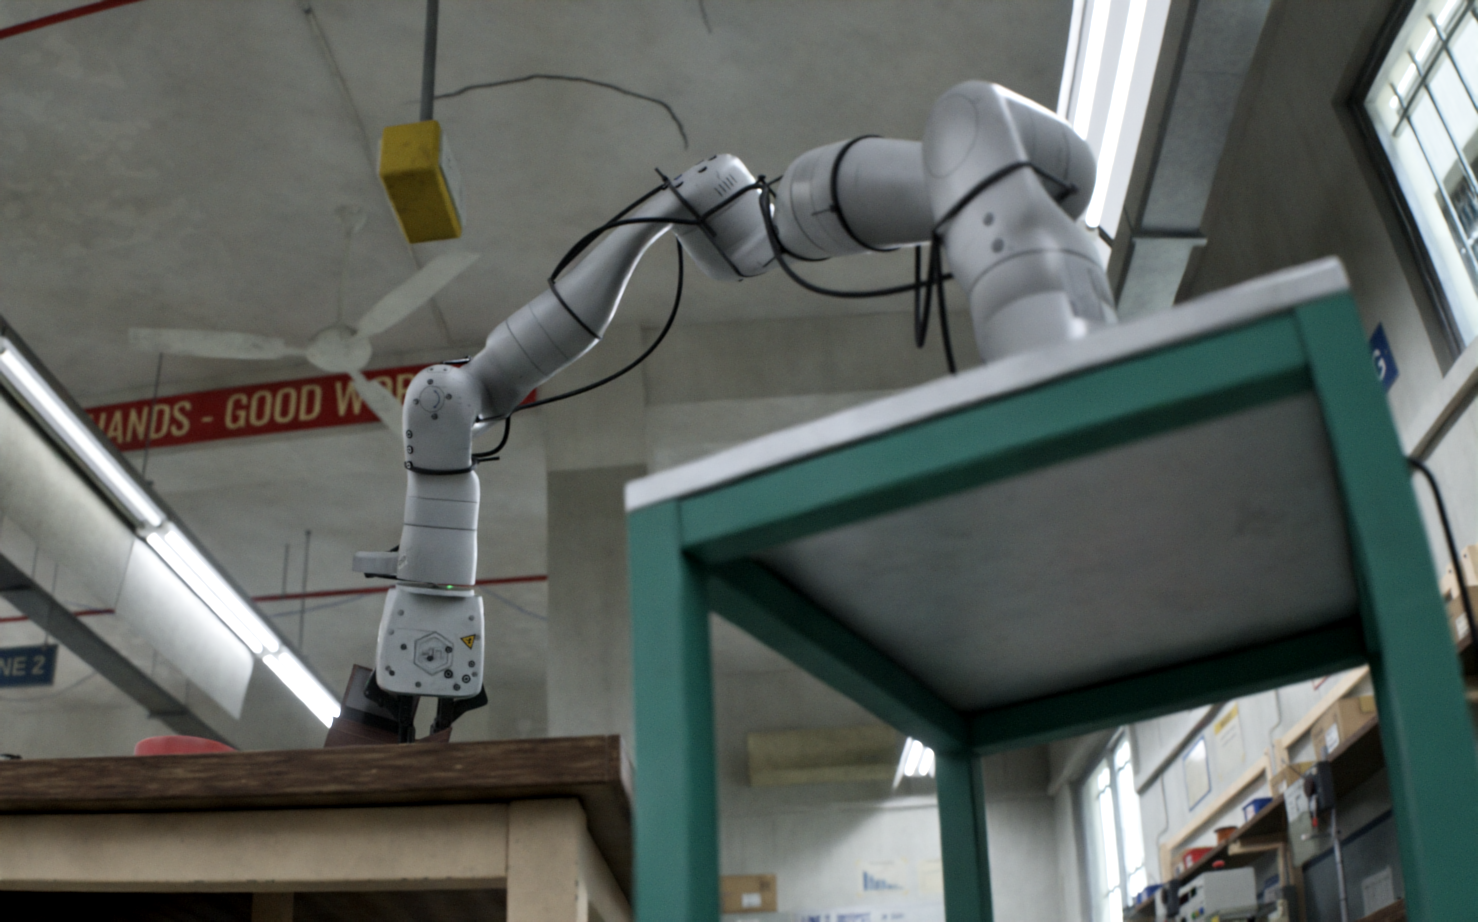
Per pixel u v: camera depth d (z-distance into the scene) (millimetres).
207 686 5530
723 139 3919
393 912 1399
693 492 608
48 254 4482
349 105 3799
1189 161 3120
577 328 1201
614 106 3805
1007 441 509
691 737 574
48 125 3846
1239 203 3715
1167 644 765
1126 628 743
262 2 3403
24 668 5729
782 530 582
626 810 980
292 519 6461
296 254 4529
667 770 571
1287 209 3328
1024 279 699
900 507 558
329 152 4027
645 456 4690
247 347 4074
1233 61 2732
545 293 1214
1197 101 2894
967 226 745
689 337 4866
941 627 749
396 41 3564
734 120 3832
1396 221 2719
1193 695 783
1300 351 429
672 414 4839
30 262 4521
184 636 5286
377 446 5105
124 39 3513
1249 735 4191
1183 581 677
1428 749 362
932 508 613
